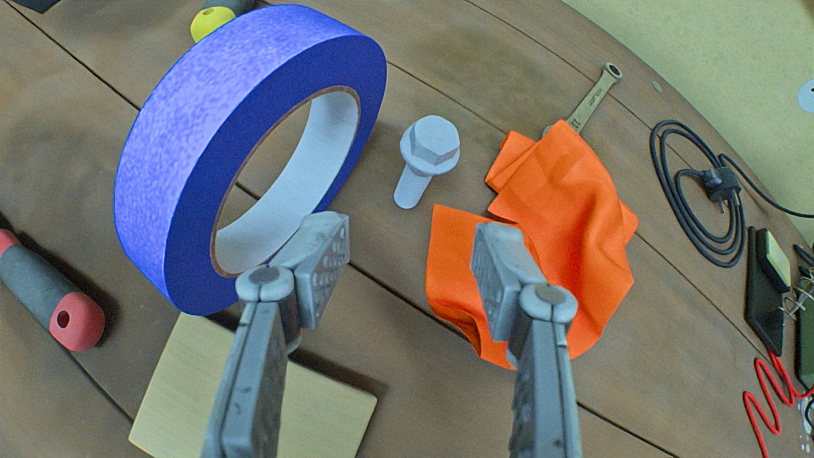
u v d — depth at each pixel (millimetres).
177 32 208
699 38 283
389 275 179
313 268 72
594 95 265
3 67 165
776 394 211
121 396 125
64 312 113
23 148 150
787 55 222
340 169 158
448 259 166
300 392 132
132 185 67
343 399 134
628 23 328
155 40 202
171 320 146
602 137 256
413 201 184
